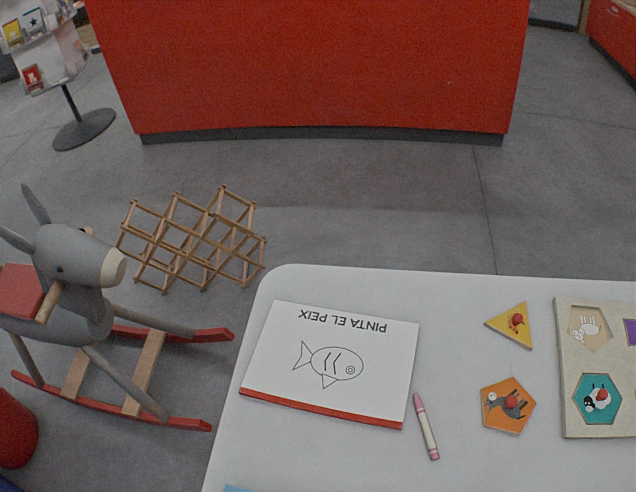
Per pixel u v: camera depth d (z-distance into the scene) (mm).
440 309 538
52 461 896
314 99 1587
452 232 1309
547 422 407
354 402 459
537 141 1611
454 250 1258
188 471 883
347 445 431
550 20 2627
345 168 1594
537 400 428
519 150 1576
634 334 445
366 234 1346
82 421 984
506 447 398
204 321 1186
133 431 962
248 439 447
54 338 766
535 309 514
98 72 2983
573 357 445
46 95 2909
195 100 1671
